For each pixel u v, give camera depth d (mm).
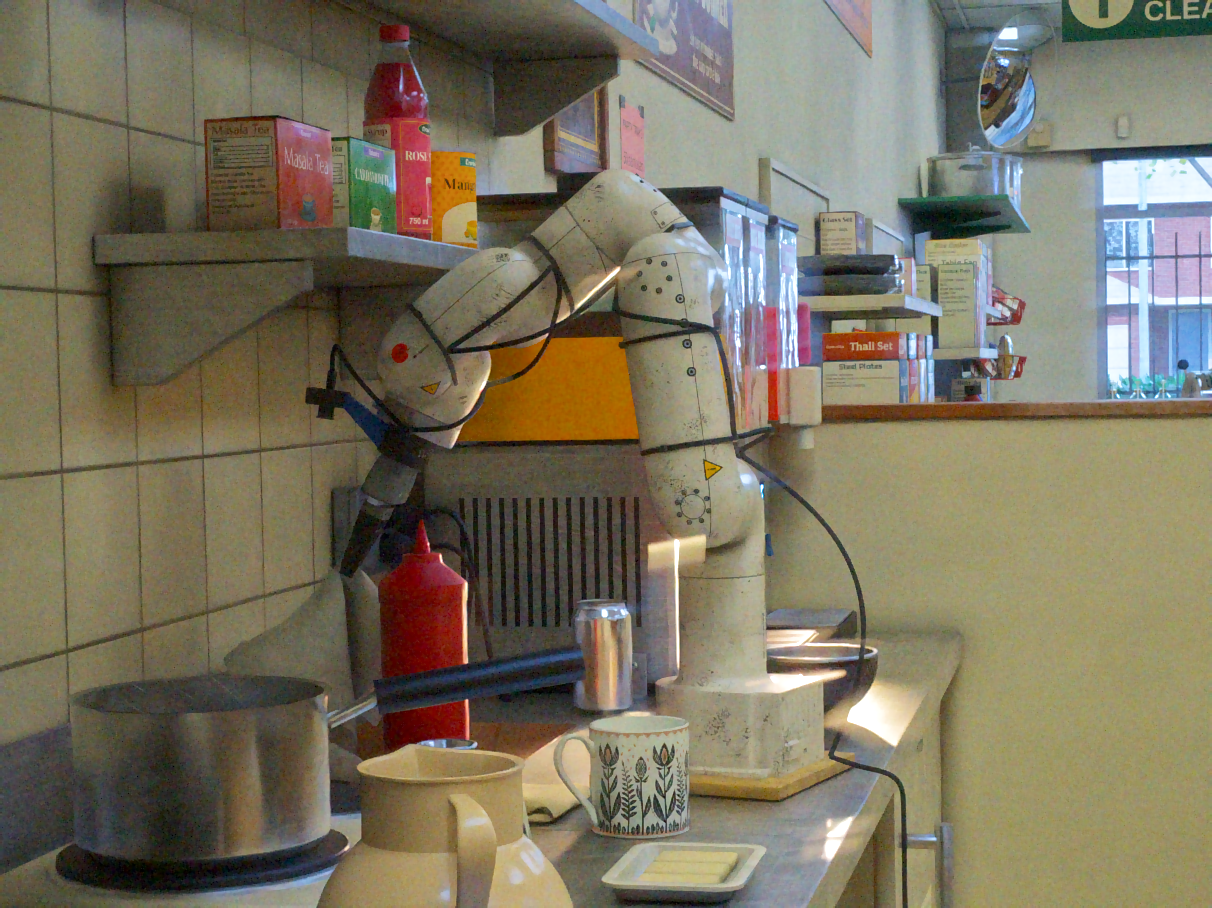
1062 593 3139
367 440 2659
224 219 1964
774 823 1867
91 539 1941
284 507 2392
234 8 2284
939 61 11674
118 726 1333
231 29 2275
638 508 2600
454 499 2648
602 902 1602
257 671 2087
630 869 1657
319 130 2053
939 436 3167
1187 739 3111
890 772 2037
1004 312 10794
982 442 3154
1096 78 12083
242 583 2275
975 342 8095
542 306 2059
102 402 1965
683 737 1832
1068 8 7710
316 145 2043
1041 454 3137
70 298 1907
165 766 1326
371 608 2101
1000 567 3156
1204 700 3103
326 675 2080
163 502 2088
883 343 5683
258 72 2332
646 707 2524
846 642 3032
